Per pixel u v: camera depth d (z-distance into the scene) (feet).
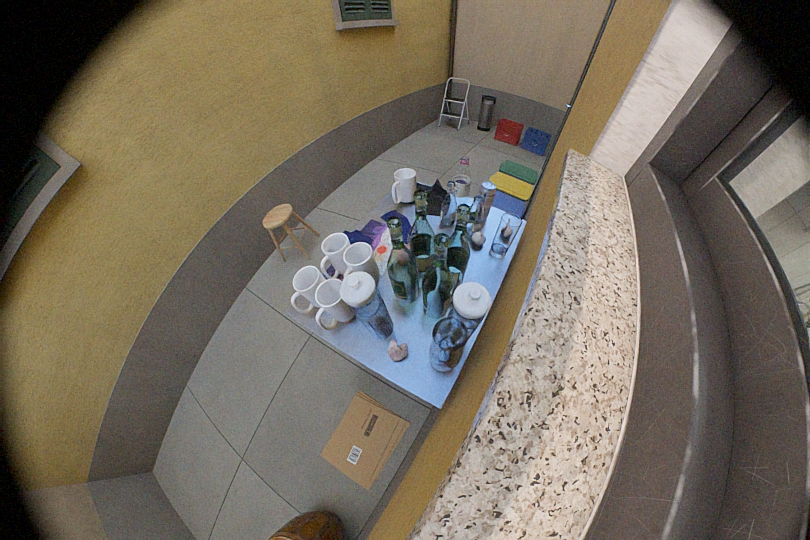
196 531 2.865
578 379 0.374
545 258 0.473
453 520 0.295
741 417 0.164
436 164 7.151
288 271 5.446
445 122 8.969
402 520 0.900
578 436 0.337
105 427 1.937
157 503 2.653
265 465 3.743
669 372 0.274
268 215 4.346
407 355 1.796
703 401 0.195
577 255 0.479
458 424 1.047
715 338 0.232
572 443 0.333
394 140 7.635
